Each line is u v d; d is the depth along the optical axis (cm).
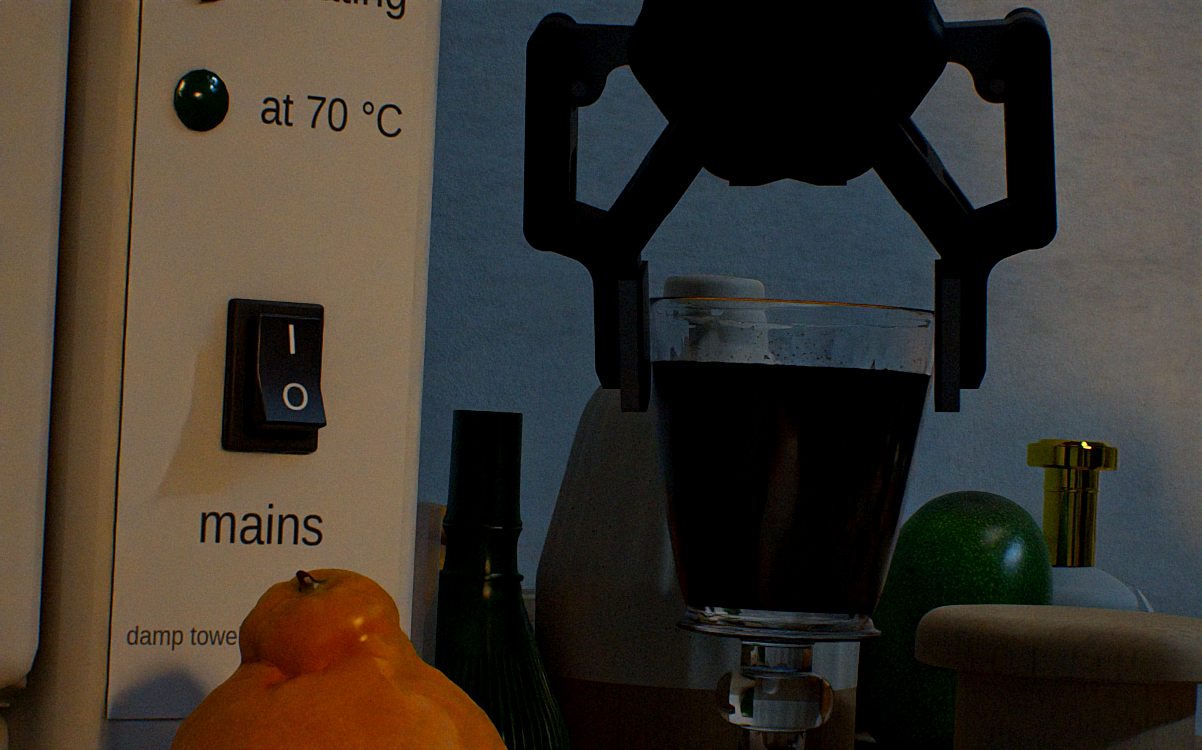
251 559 60.9
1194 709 95.5
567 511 101.4
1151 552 132.9
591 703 99.2
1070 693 93.2
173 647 60.0
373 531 62.5
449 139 110.9
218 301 60.4
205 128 60.0
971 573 109.4
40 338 58.2
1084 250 130.1
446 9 110.7
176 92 59.7
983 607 96.5
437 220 110.6
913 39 83.4
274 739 52.3
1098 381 130.7
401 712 52.7
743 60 83.1
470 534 89.6
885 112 83.4
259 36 60.8
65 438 59.4
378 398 62.5
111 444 59.3
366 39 62.1
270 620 54.1
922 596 109.6
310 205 61.5
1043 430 128.9
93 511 59.2
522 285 112.9
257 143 60.8
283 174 61.1
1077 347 129.9
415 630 97.7
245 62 60.6
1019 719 93.8
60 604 59.3
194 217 60.0
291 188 61.2
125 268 59.4
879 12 83.3
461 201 111.2
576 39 84.8
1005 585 109.5
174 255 59.8
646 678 98.3
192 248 60.0
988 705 94.6
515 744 88.1
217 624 60.5
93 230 59.3
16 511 57.9
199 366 60.2
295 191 61.3
